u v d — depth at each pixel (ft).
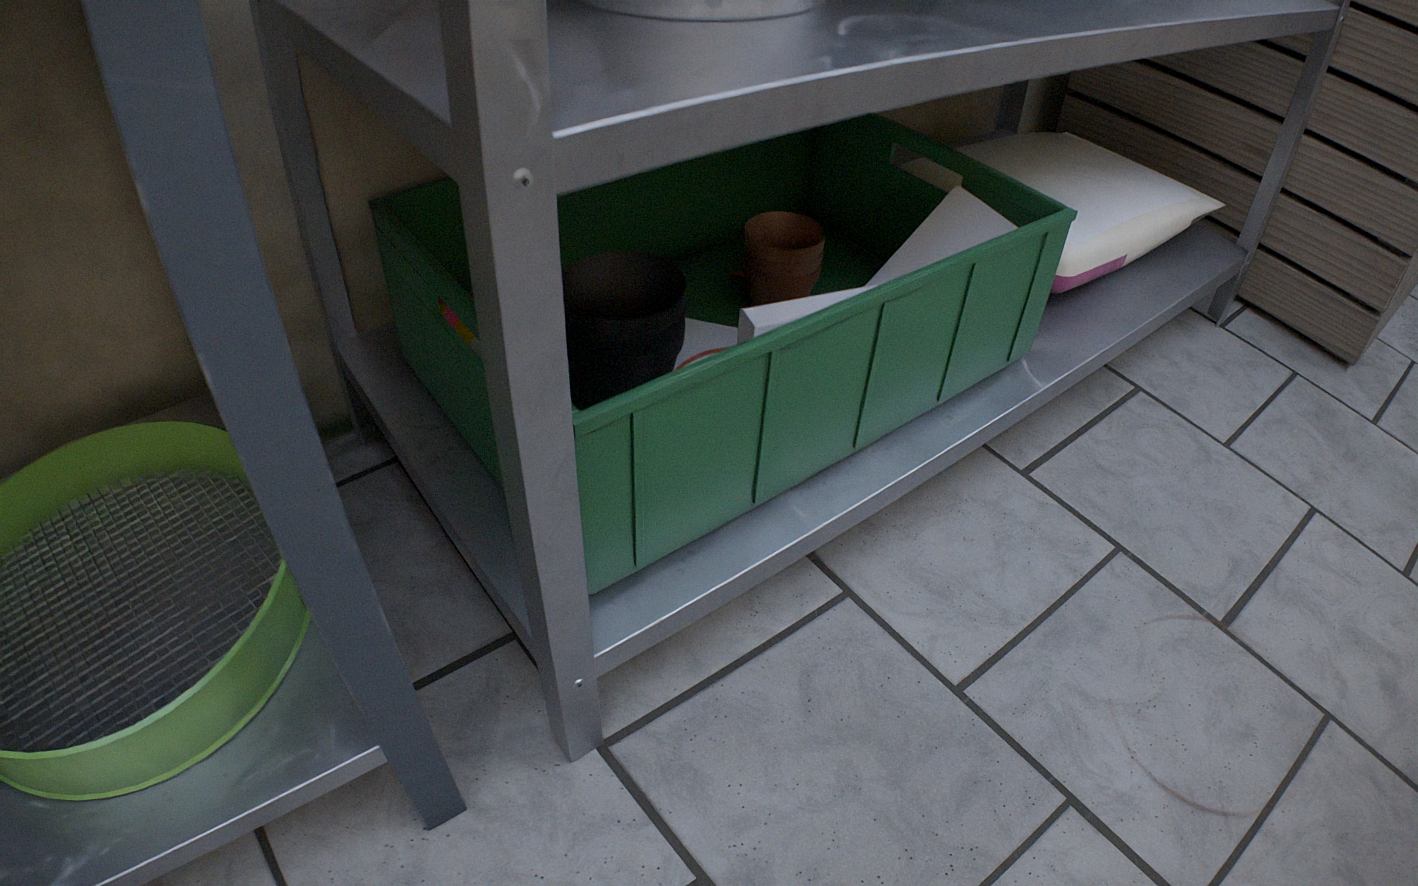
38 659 1.920
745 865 2.166
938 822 2.258
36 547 2.206
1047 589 2.903
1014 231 2.567
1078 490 3.291
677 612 2.263
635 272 2.712
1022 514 3.178
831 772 2.383
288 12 1.897
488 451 2.487
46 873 1.502
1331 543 3.069
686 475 2.194
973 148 3.934
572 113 1.284
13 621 1.961
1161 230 3.617
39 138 2.064
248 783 1.741
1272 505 3.234
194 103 0.893
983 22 1.871
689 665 2.657
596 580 2.217
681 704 2.552
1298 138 3.508
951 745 2.446
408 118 1.403
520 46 1.087
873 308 2.287
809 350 2.213
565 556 1.799
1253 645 2.699
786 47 1.591
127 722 1.819
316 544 1.400
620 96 1.346
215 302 1.054
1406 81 3.183
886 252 3.541
